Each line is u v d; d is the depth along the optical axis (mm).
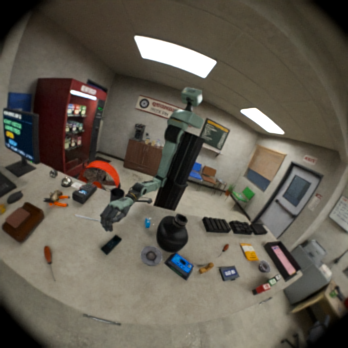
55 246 258
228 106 2586
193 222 744
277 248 661
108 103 2792
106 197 646
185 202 2756
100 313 155
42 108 808
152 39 894
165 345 346
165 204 1053
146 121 3126
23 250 154
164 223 564
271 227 2219
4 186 229
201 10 396
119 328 395
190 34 734
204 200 3177
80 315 348
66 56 830
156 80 2509
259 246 669
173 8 422
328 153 1149
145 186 625
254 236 774
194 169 3673
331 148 1058
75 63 1078
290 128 1702
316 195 1296
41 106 793
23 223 200
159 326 514
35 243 208
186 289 327
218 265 471
